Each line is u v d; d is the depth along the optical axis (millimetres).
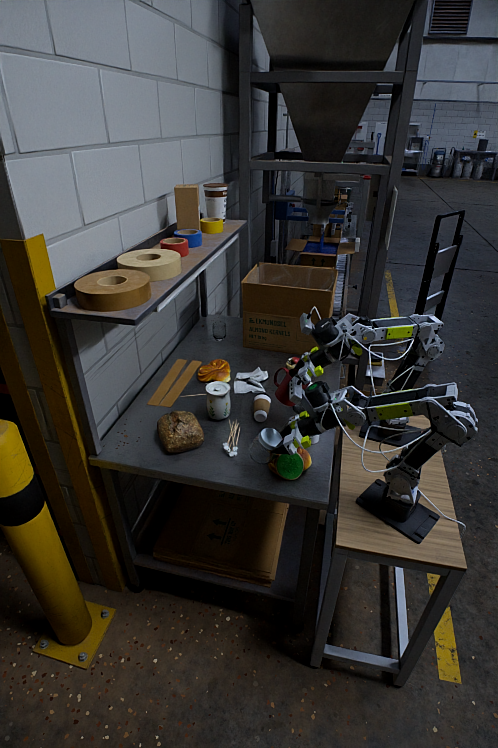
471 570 1842
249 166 2338
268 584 1561
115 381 1495
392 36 1935
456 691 1430
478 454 2501
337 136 2383
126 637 1598
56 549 1309
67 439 1305
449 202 10561
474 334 3922
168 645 1575
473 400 2989
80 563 1709
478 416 2826
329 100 2236
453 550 1087
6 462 1060
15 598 1721
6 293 1070
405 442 1446
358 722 1358
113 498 1449
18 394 1252
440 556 1073
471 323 4137
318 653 1436
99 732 1328
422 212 9264
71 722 1349
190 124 1843
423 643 1260
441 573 1075
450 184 13838
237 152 2630
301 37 2024
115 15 1181
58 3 953
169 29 1519
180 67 1657
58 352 1150
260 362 1863
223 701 1414
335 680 1471
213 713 1383
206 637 1603
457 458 2472
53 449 1359
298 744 1307
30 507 1165
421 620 1237
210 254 1517
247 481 1253
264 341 1936
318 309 1779
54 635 1586
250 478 1263
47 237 1051
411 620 1656
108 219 1316
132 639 1592
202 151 2032
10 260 1005
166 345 1920
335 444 2583
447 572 1068
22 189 945
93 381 1353
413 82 1951
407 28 2368
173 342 1997
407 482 1091
